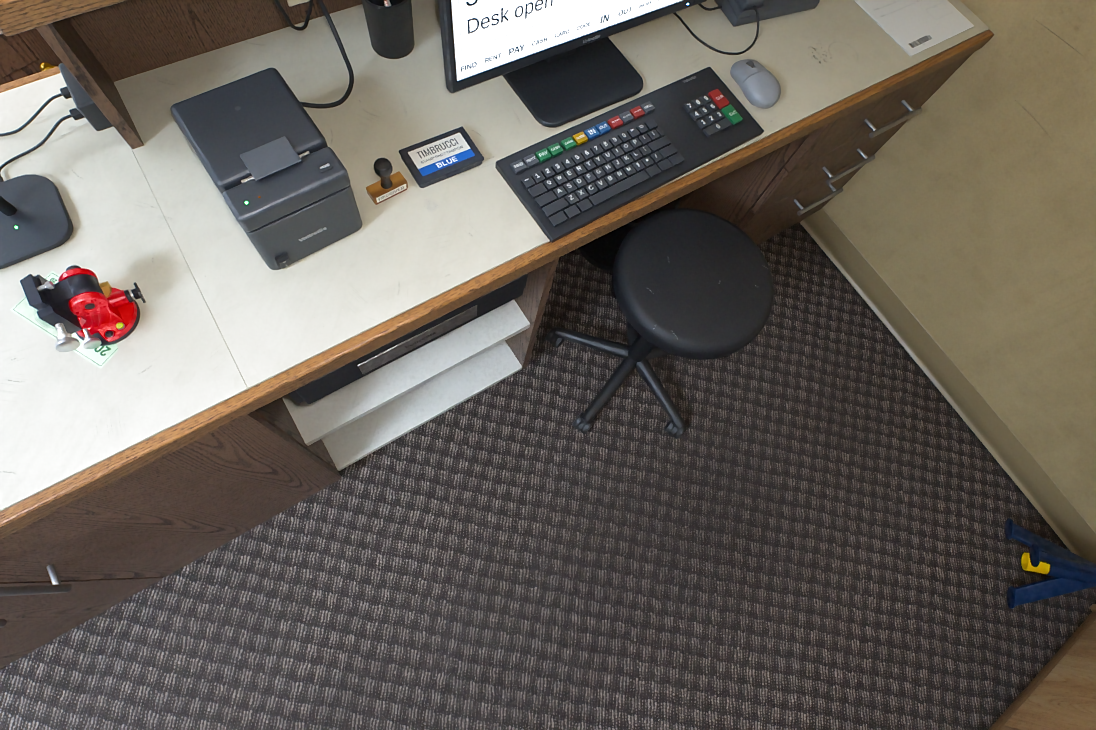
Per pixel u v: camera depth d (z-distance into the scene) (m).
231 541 1.335
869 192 1.631
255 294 0.765
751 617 1.424
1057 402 1.449
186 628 1.260
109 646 1.228
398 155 0.874
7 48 0.971
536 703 1.296
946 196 1.446
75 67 0.685
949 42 1.148
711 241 1.135
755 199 1.345
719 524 1.498
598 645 1.357
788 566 1.481
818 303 1.787
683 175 0.932
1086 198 1.191
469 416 1.516
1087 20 1.049
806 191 1.467
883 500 1.580
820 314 1.773
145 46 0.840
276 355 0.739
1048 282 1.334
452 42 0.740
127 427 0.684
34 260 0.742
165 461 0.737
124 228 0.775
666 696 1.335
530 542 1.422
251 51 0.911
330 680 1.260
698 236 1.135
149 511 0.849
